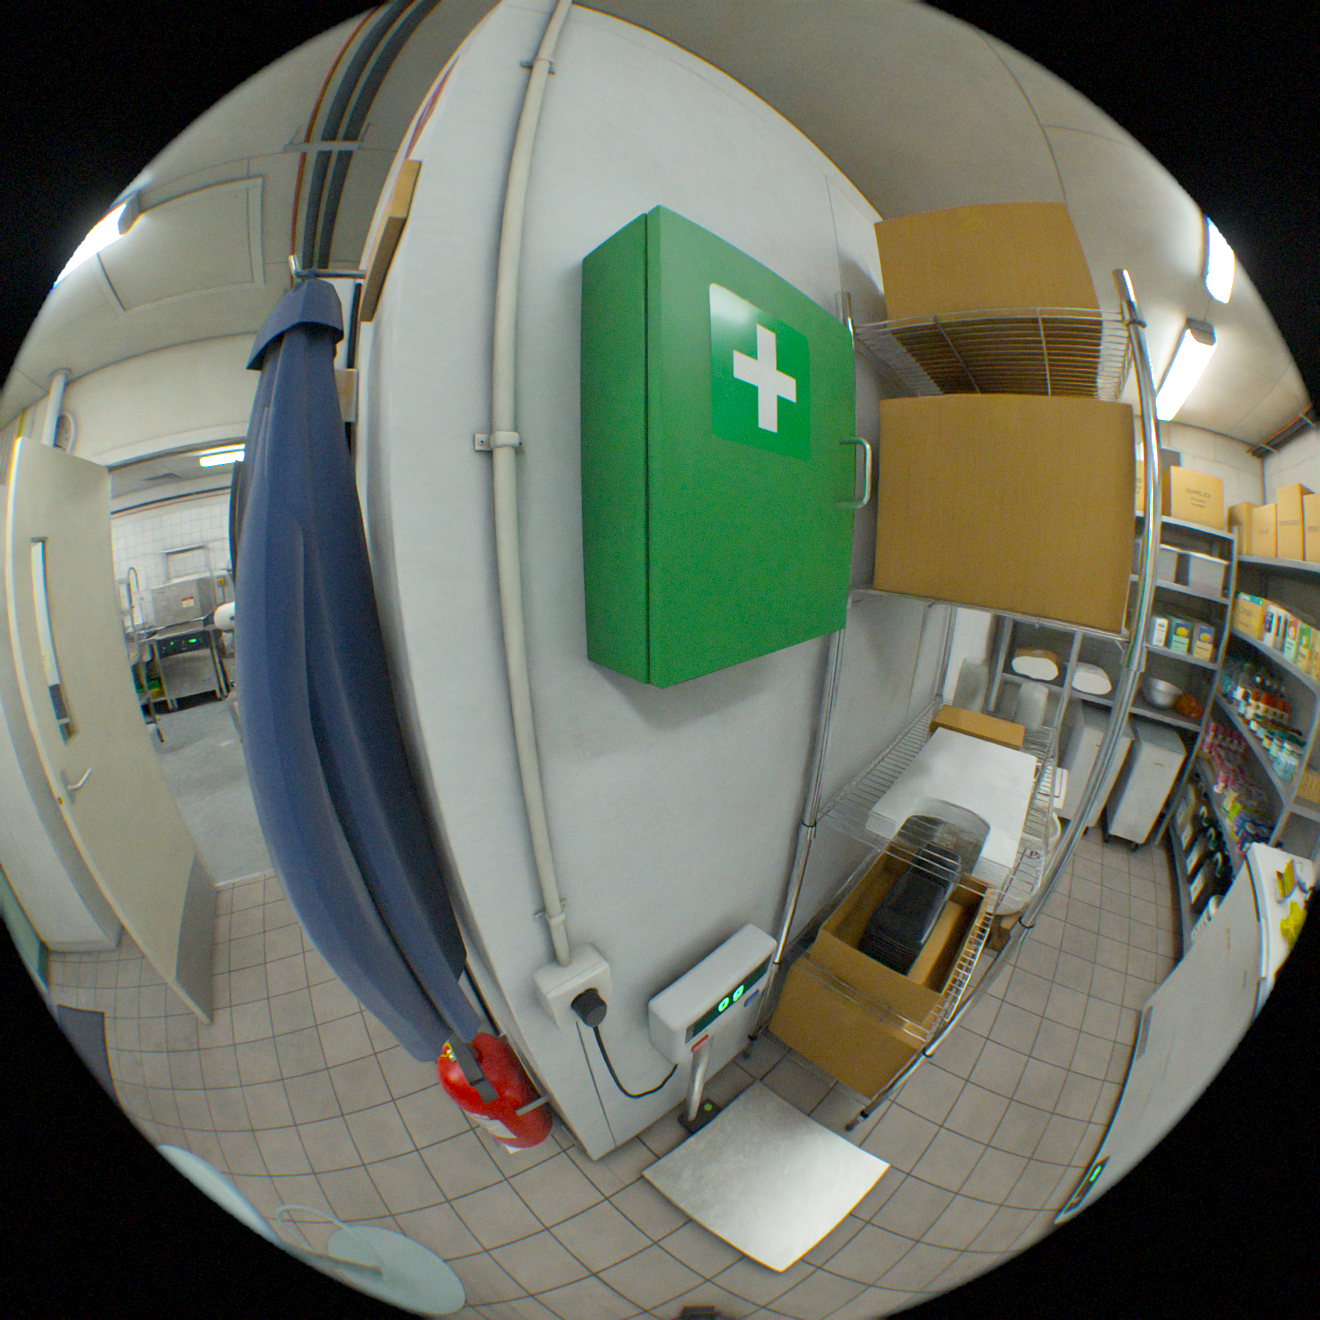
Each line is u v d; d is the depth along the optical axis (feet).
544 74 0.531
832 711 2.218
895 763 3.919
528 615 1.101
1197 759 4.007
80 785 1.643
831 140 1.762
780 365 1.058
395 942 1.105
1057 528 1.339
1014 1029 2.850
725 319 0.892
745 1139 2.352
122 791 2.613
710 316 0.860
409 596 0.893
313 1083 2.313
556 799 1.282
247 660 0.665
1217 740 3.675
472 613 1.002
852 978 2.544
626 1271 1.052
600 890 1.500
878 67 0.776
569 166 0.786
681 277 0.783
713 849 1.949
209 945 3.354
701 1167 2.104
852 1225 1.278
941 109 0.974
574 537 1.139
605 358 0.934
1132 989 2.382
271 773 0.678
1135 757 4.789
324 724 0.879
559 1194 1.878
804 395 1.156
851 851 3.637
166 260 1.183
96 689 2.438
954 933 2.777
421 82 0.903
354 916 0.857
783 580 1.259
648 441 0.887
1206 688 4.178
